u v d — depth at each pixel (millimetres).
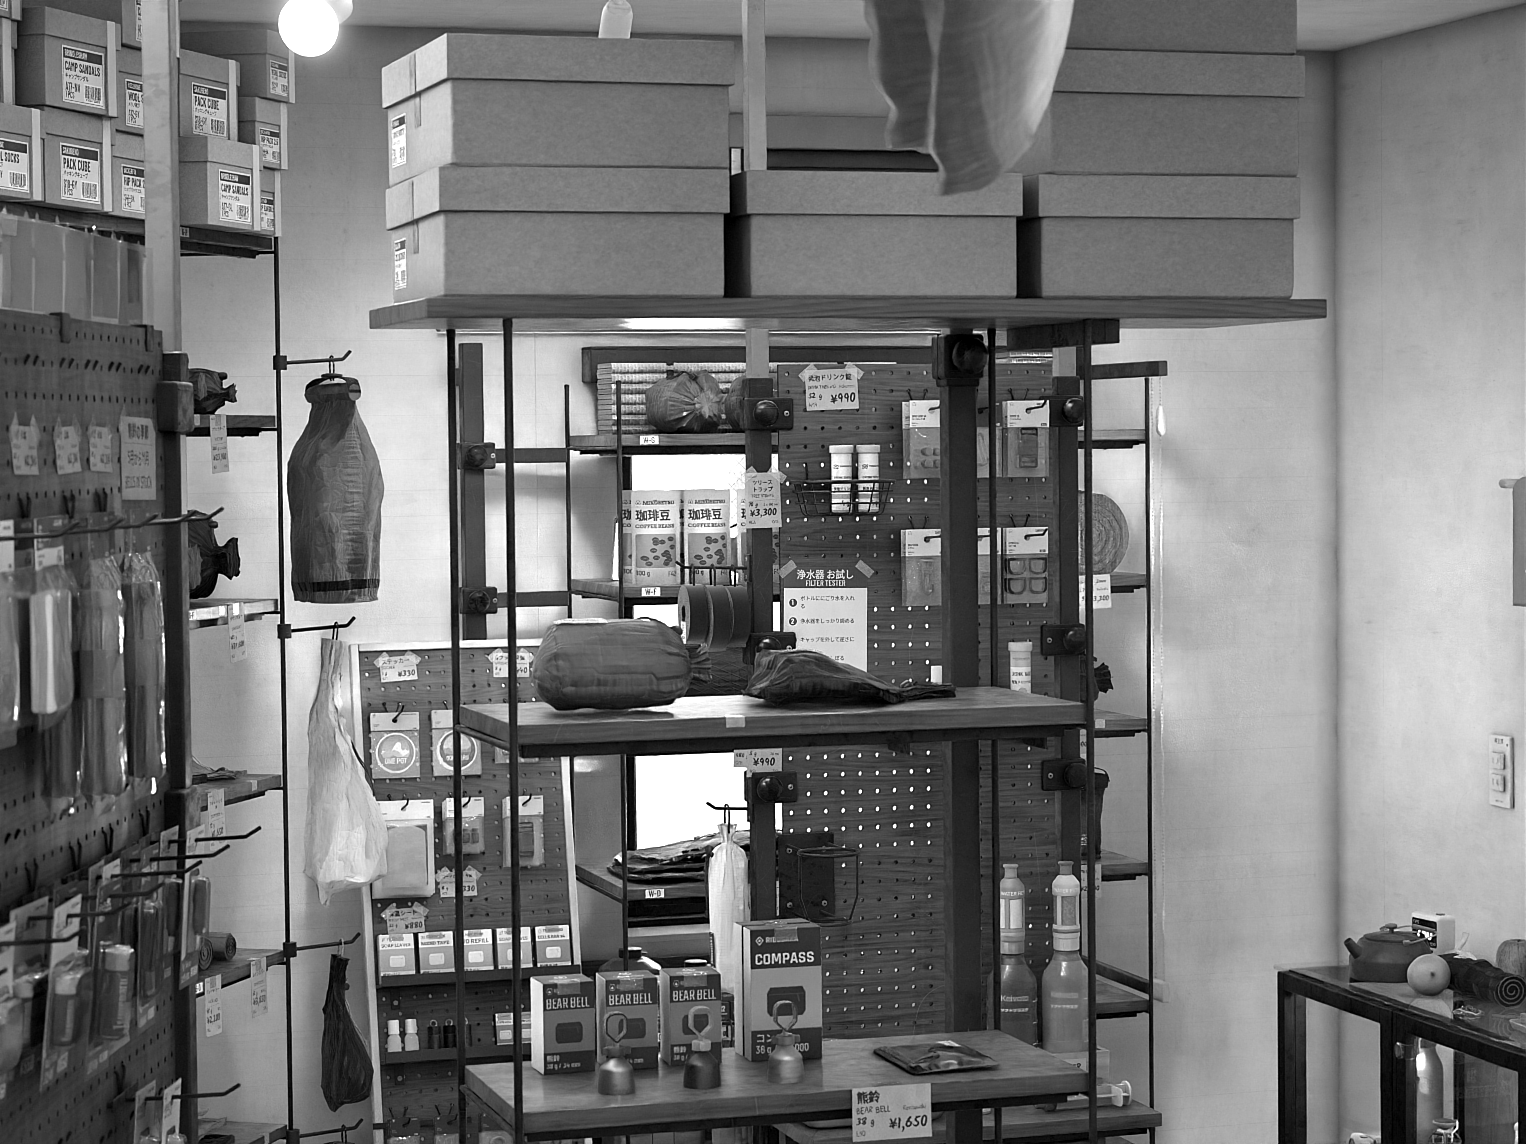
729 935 4469
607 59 2838
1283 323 5976
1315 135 5982
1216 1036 5985
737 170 5647
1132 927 5929
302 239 5449
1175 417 5920
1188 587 5938
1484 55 5470
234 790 4870
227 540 5430
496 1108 2957
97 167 4368
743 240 2912
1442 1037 4944
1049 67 1843
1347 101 5942
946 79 1598
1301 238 5980
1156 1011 5948
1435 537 5665
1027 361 5393
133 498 2779
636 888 5211
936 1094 2982
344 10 4270
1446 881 5655
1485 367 5489
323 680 5064
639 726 2888
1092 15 2975
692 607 4421
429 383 5519
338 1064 5032
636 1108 2899
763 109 4452
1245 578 5971
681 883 5264
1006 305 2955
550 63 2823
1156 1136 5957
